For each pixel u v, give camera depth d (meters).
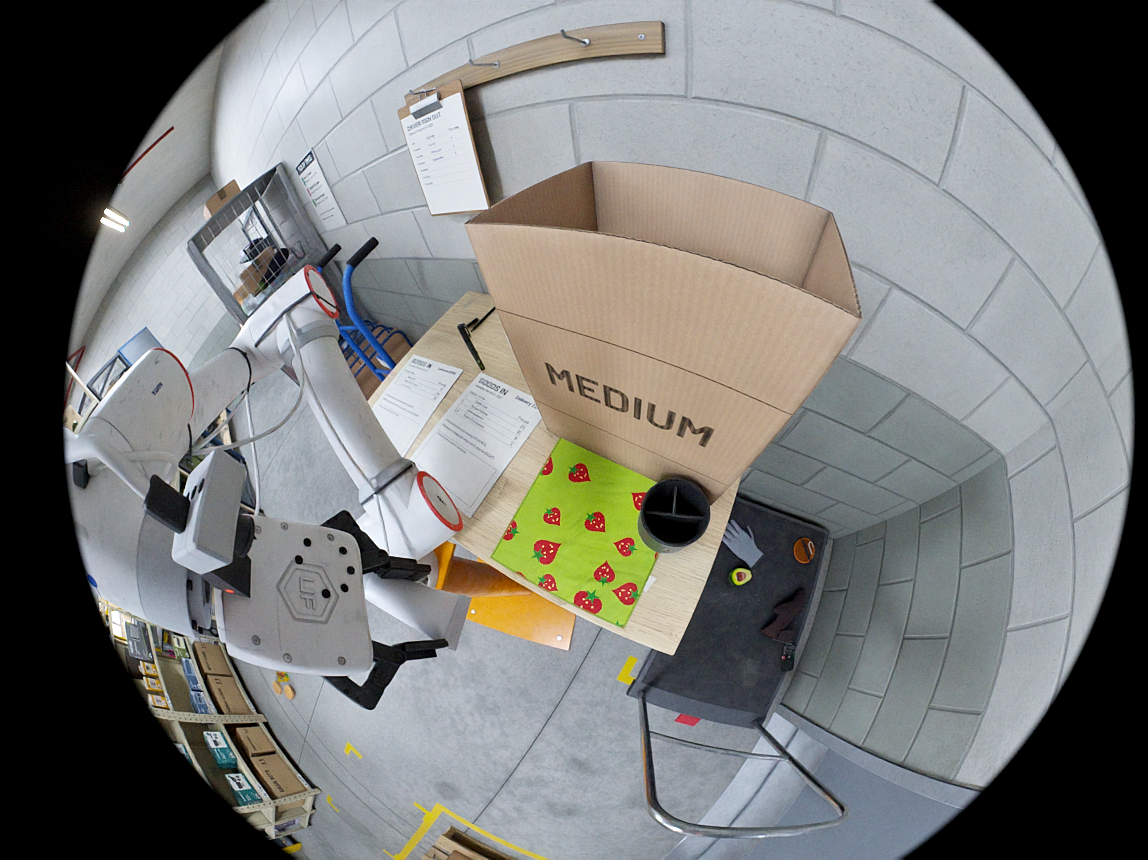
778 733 0.708
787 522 1.089
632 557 0.461
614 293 0.233
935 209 0.180
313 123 0.370
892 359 0.426
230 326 1.981
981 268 0.172
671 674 0.836
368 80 0.271
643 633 0.396
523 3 0.147
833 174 0.258
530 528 0.497
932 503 0.589
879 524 0.863
